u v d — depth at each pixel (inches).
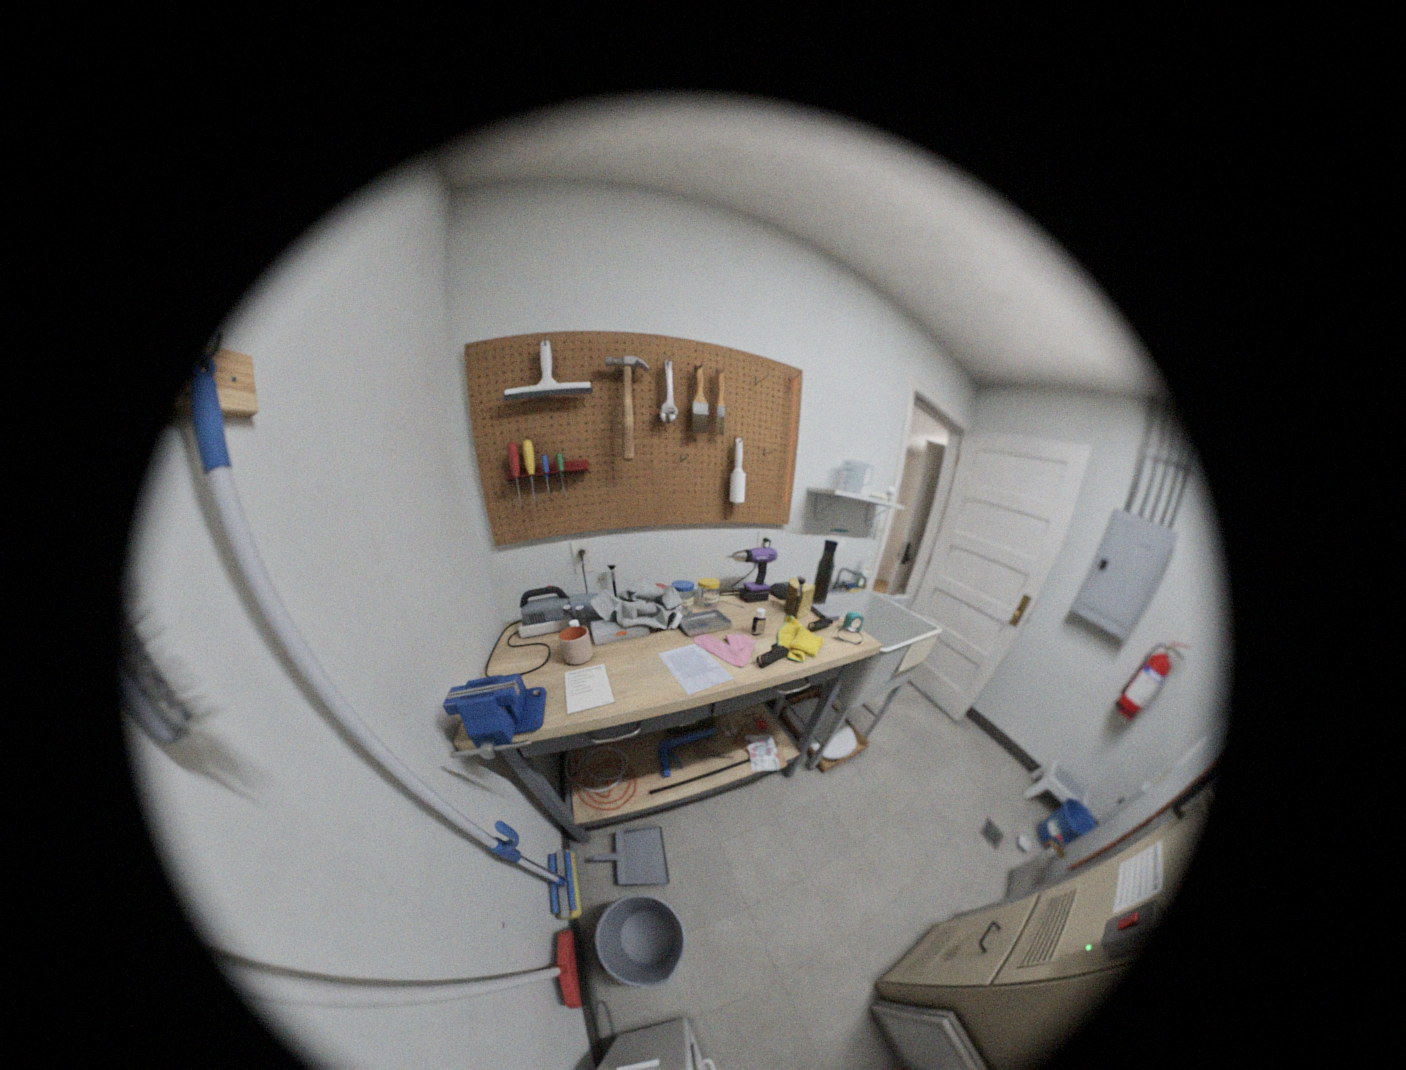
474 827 14.02
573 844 38.93
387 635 12.27
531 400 20.82
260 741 3.47
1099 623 19.96
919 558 64.29
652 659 27.07
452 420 19.05
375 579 11.31
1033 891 11.23
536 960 15.34
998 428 31.38
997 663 43.92
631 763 44.01
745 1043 14.17
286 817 3.62
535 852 26.02
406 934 6.30
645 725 25.92
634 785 40.41
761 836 40.33
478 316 13.44
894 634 46.32
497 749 15.13
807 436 32.56
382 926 5.36
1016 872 20.55
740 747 46.54
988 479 36.93
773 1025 15.74
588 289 15.25
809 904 29.54
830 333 22.98
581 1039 12.45
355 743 8.40
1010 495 32.87
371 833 7.50
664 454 28.89
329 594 7.78
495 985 7.75
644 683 23.93
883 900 27.27
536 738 19.57
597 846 39.03
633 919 29.24
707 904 31.31
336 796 6.34
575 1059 9.54
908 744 53.26
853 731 57.34
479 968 9.22
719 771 42.06
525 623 30.48
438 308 10.45
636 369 22.05
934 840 33.04
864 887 29.89
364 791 8.07
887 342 24.12
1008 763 41.36
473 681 16.43
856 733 56.41
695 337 21.55
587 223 9.53
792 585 33.62
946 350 24.86
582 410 23.25
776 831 40.83
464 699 14.85
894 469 39.71
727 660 26.66
